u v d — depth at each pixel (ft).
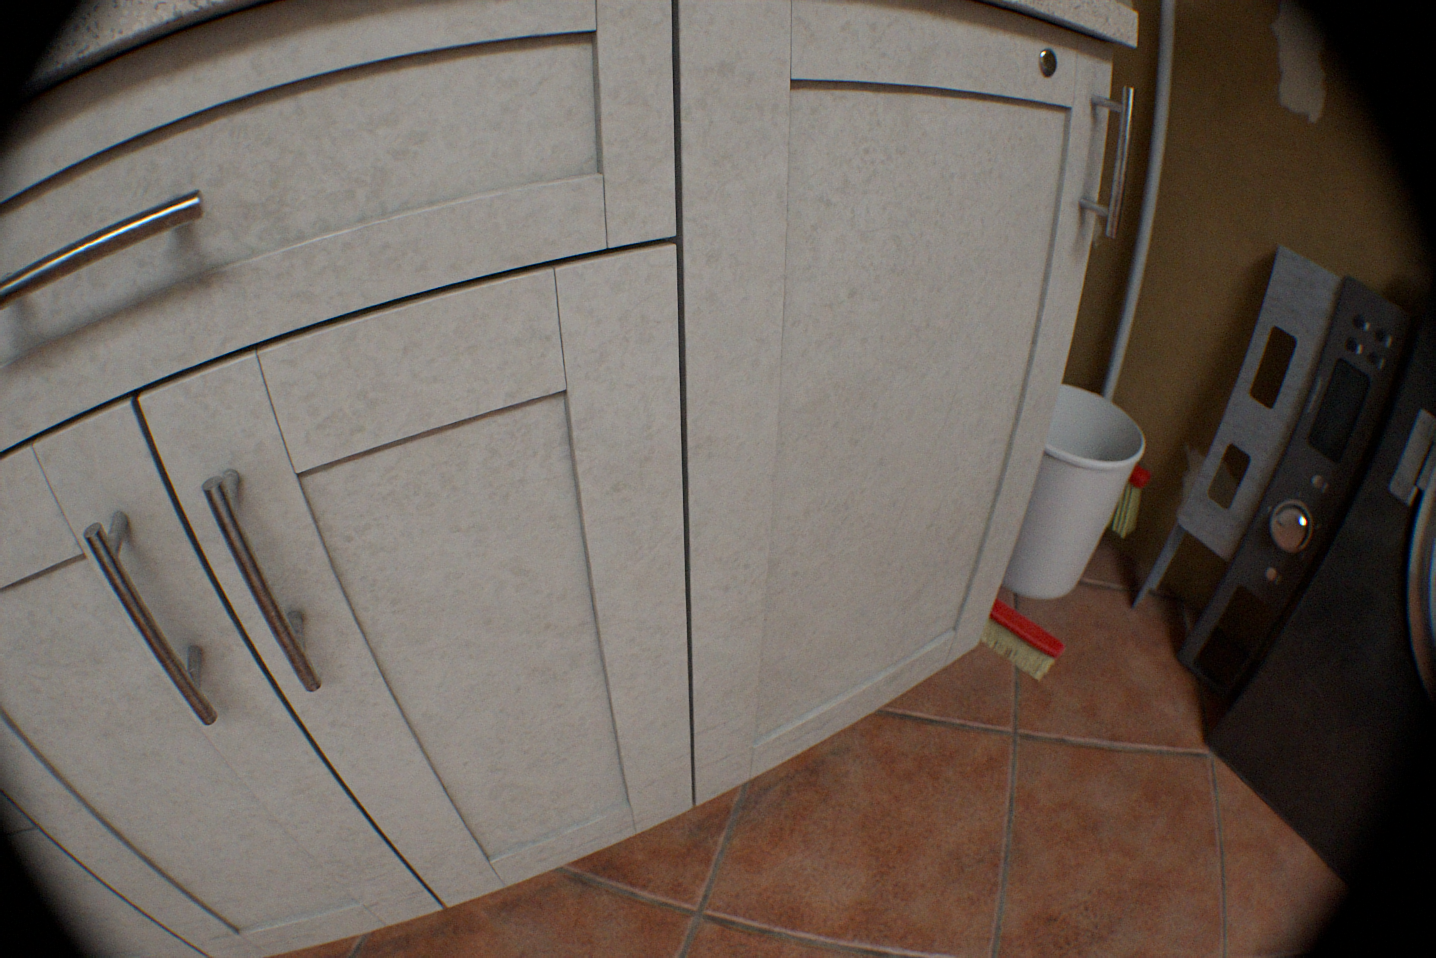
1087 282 3.571
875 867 2.410
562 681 1.676
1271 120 2.095
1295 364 2.312
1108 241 3.332
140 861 1.200
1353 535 1.935
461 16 0.809
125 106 0.601
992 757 2.788
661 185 1.125
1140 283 3.135
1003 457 2.224
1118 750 2.709
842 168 1.315
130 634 0.999
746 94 1.102
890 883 2.343
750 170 1.191
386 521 1.212
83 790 1.048
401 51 0.796
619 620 1.624
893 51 1.185
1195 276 2.883
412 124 0.888
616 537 1.486
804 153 1.254
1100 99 1.506
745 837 2.563
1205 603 3.321
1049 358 2.032
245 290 0.855
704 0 0.967
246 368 0.913
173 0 0.516
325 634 1.225
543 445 1.310
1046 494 3.188
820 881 2.379
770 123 1.156
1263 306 2.411
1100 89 1.536
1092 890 2.156
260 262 0.848
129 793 1.132
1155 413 3.401
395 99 0.853
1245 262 2.565
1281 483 2.435
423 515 1.248
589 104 1.010
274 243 0.867
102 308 0.741
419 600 1.338
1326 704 2.009
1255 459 2.609
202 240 0.797
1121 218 3.192
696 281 1.262
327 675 1.273
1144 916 1.988
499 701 1.602
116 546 0.815
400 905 1.831
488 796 1.778
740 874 2.424
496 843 1.924
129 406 0.818
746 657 1.974
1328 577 2.053
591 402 1.284
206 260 0.815
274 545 1.080
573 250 1.112
